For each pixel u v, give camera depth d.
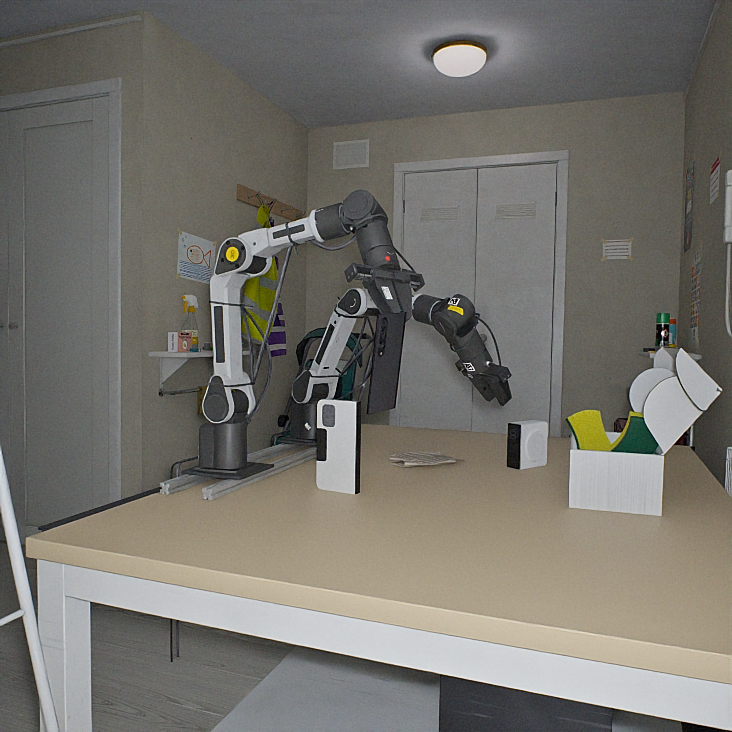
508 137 3.674
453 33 2.770
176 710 1.682
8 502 0.822
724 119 2.278
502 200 3.701
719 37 2.411
